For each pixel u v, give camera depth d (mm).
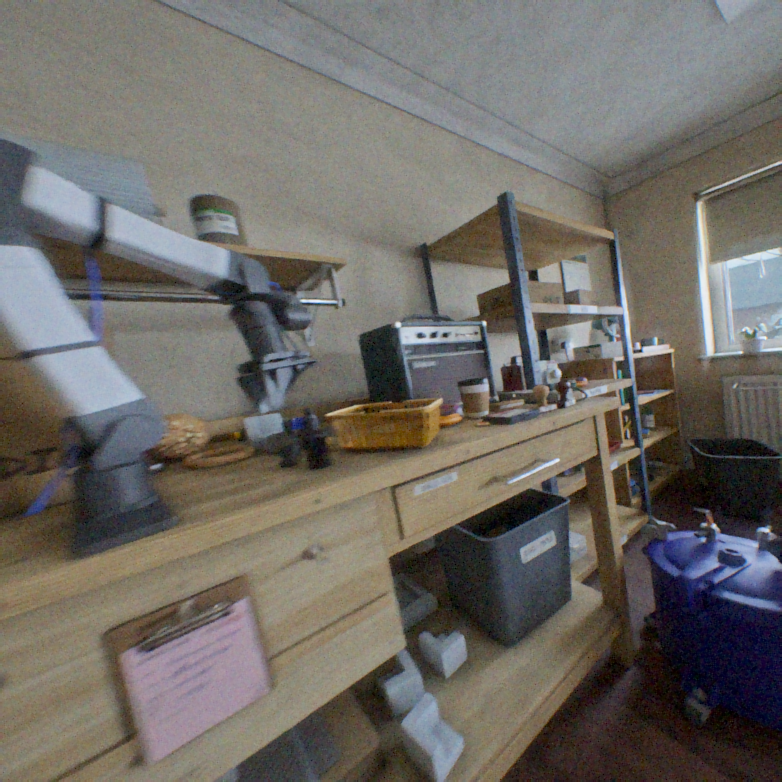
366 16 943
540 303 1062
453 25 996
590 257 2005
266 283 472
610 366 1472
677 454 1966
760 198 1667
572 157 1735
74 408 304
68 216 314
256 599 344
